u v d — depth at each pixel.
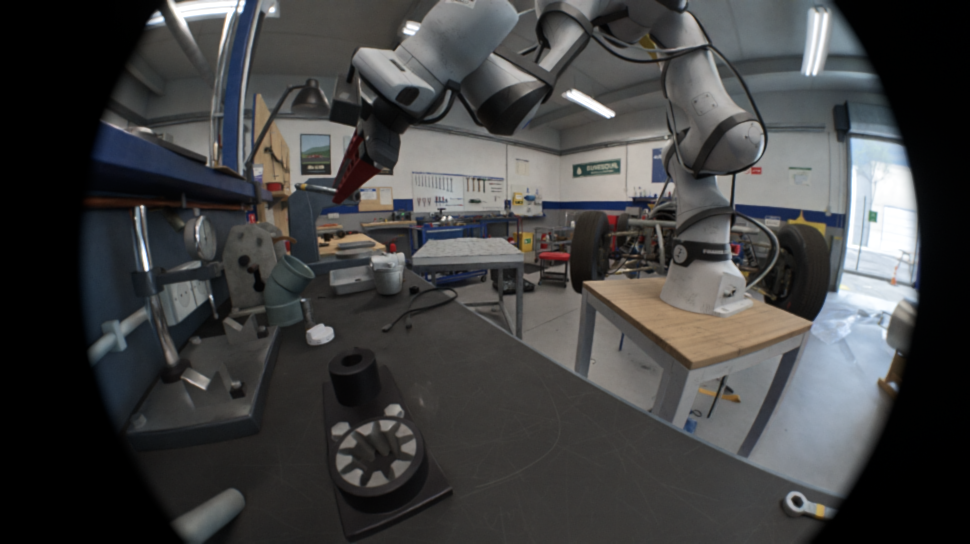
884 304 1.540
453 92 0.262
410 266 4.702
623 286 0.600
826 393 0.858
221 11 1.017
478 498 0.161
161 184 0.209
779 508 0.091
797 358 0.320
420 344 0.400
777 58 1.955
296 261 0.487
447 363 0.349
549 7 0.302
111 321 0.118
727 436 0.884
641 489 0.155
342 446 0.162
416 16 2.047
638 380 1.430
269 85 2.793
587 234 1.392
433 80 0.244
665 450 0.188
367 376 0.246
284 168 1.436
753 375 1.261
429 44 0.222
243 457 0.152
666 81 0.405
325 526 0.119
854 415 0.588
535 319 2.396
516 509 0.151
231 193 0.454
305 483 0.149
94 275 0.100
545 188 6.872
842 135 1.888
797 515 0.074
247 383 0.223
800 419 0.791
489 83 0.300
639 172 5.274
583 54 3.115
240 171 0.760
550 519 0.142
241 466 0.142
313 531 0.112
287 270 0.423
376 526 0.123
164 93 1.687
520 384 0.304
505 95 0.301
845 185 2.108
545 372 0.327
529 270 4.309
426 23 0.215
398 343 0.401
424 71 0.234
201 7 0.853
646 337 0.383
